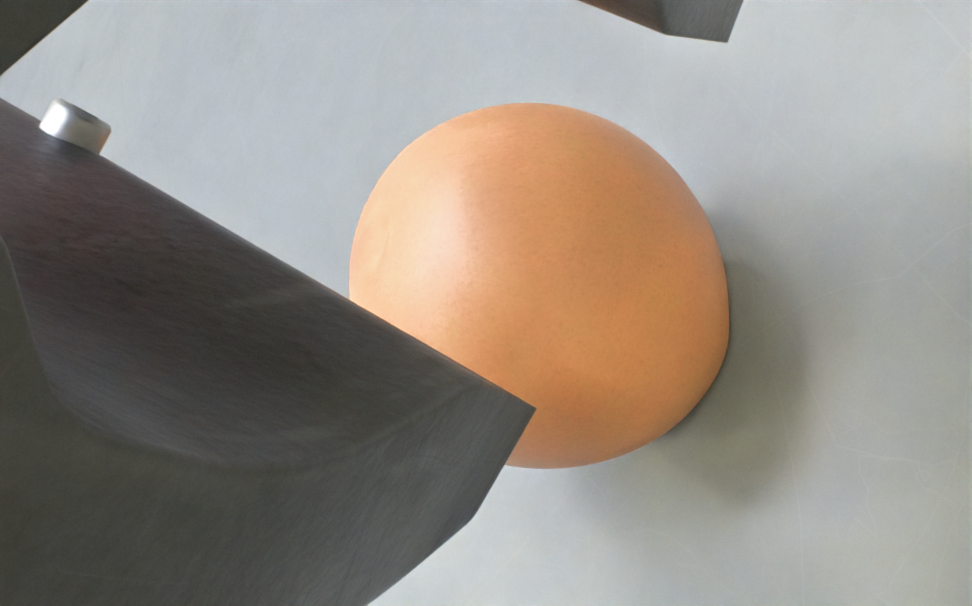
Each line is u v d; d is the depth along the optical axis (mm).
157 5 450
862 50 186
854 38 188
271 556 76
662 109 218
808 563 169
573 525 207
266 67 356
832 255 180
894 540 159
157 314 89
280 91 344
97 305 86
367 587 97
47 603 60
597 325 160
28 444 54
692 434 192
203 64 396
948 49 173
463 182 166
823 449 172
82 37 517
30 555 57
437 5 289
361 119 303
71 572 60
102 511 60
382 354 95
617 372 162
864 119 182
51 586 60
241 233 338
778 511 175
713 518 184
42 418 54
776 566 173
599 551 200
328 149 312
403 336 100
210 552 70
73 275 90
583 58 240
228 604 74
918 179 172
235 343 88
